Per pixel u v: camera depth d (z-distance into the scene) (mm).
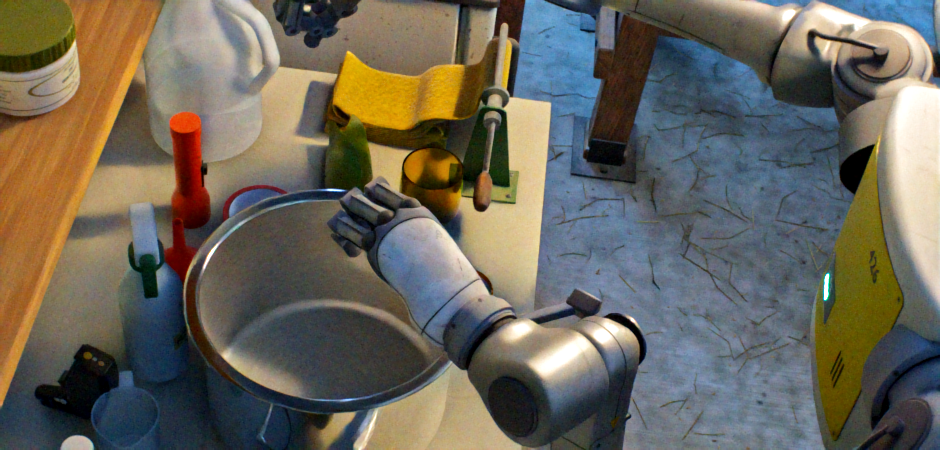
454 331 1102
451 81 1870
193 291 1422
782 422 2723
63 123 1072
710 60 3500
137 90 1889
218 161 1808
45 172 1034
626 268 2974
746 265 3014
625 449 2644
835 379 1305
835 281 1351
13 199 1011
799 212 3146
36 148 1050
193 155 1644
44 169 1036
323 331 1628
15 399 1515
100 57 1131
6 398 1514
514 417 1066
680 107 3360
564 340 1087
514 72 2066
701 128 3314
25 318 936
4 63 1030
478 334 1093
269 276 1589
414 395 1404
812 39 1419
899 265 1165
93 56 1131
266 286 1597
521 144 1886
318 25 1355
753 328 2889
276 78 1933
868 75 1369
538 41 3483
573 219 3057
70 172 1036
